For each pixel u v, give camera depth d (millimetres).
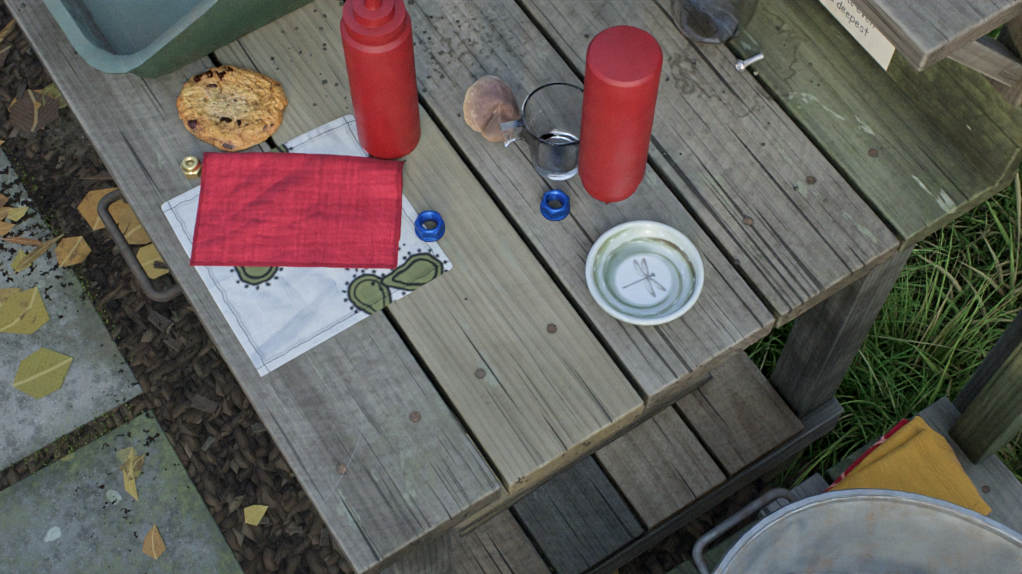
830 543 1220
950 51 847
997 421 1331
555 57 1232
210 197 1161
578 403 1081
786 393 1695
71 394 1983
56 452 1946
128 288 2062
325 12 1254
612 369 1094
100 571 1866
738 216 1158
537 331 1109
